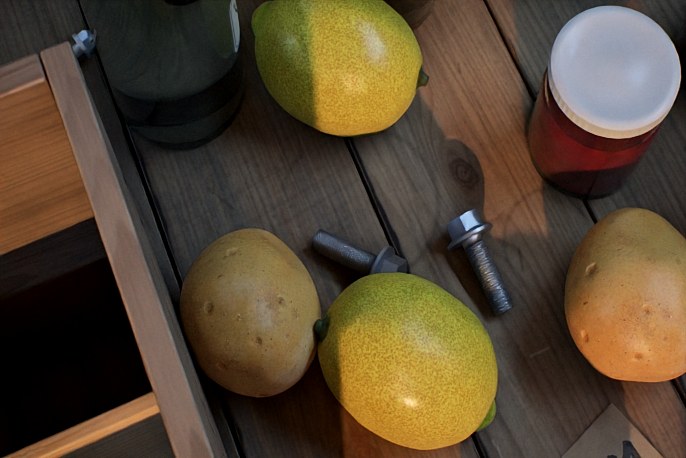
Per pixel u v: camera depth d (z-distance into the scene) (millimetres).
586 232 630
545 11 678
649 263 552
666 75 570
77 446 417
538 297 617
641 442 588
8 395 587
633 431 590
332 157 645
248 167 642
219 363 540
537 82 662
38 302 532
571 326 573
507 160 644
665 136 650
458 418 540
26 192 442
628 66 571
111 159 379
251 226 630
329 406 596
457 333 539
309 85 595
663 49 575
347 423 593
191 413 345
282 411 595
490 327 611
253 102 656
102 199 369
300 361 547
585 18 580
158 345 353
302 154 645
